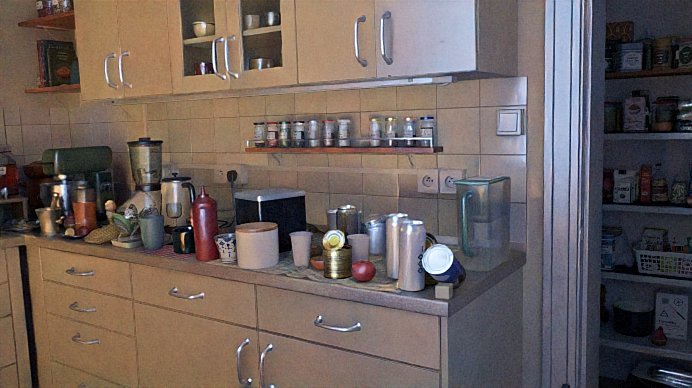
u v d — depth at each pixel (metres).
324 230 2.287
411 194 2.066
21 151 2.987
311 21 1.814
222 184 2.588
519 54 1.808
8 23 2.917
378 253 1.878
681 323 2.658
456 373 1.461
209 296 1.865
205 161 2.632
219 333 1.859
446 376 1.421
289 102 2.324
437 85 1.963
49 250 2.372
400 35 1.635
